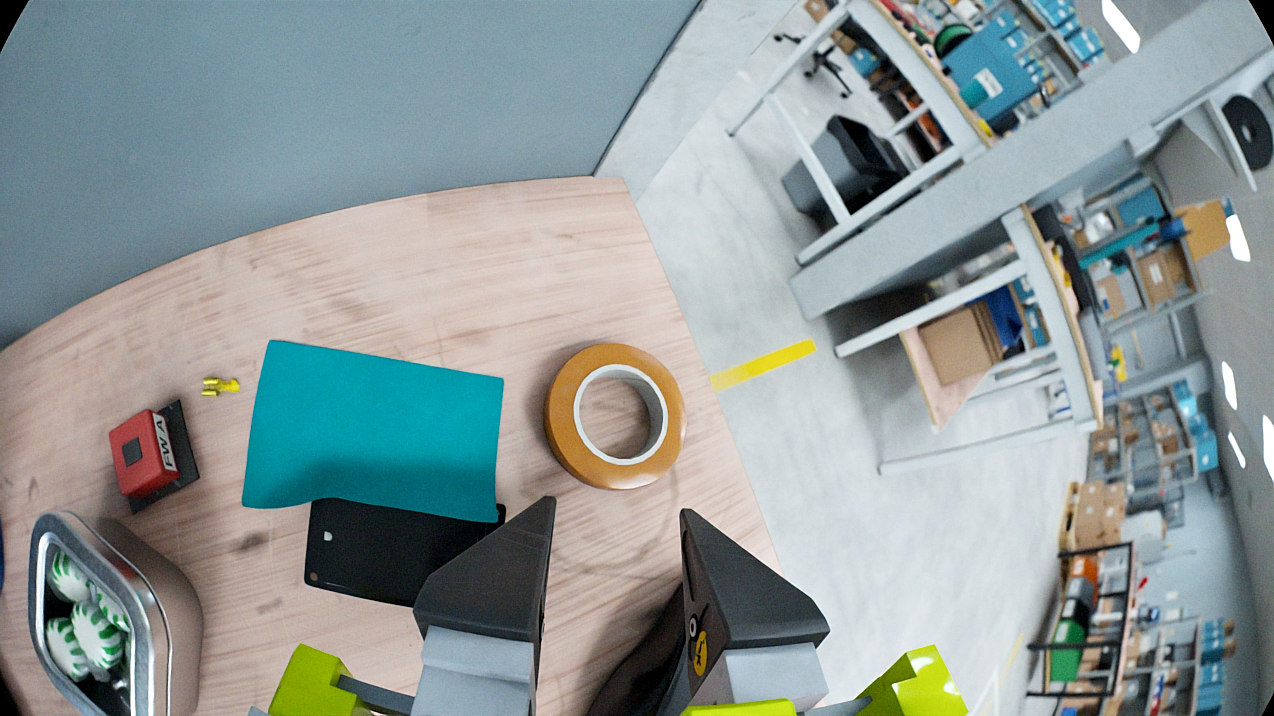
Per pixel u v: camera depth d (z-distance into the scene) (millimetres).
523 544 105
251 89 80
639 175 240
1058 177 624
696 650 99
